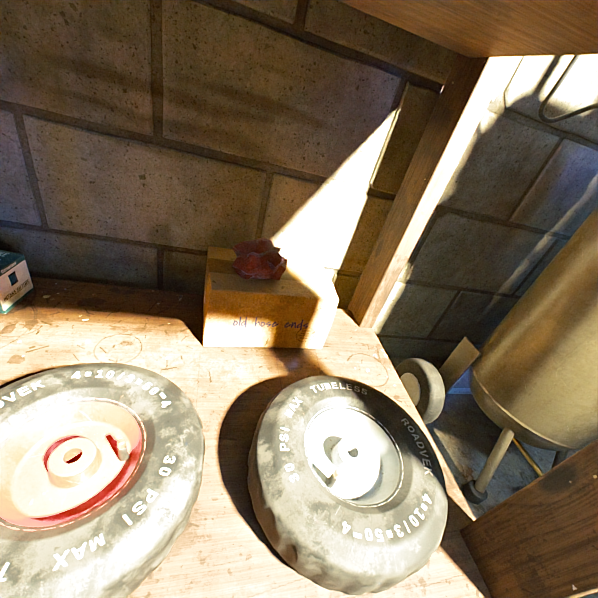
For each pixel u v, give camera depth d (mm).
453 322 975
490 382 664
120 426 357
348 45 498
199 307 644
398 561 300
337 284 797
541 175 708
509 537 351
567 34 288
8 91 460
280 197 630
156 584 299
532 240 824
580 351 524
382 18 422
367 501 361
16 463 303
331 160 604
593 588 276
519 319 627
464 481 729
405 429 423
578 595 287
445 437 820
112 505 273
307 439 391
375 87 541
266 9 455
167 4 434
